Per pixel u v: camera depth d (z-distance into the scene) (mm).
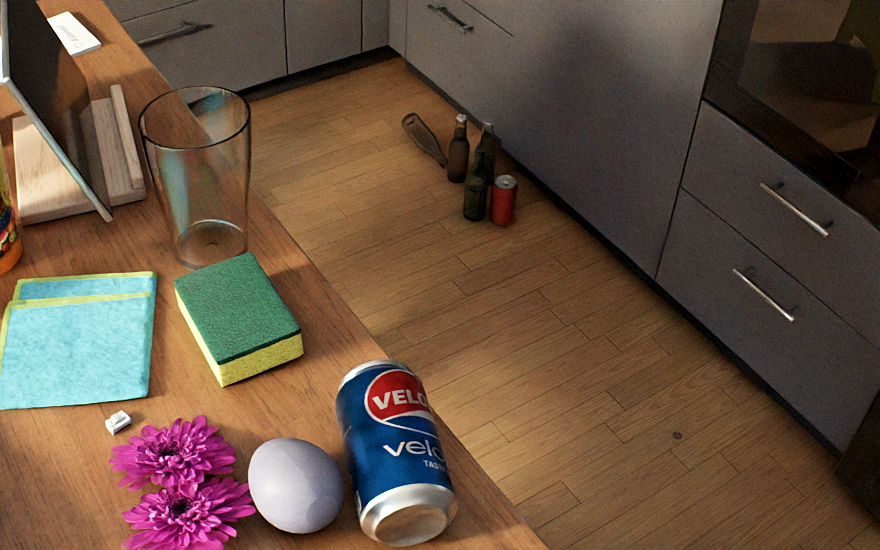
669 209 2083
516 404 2071
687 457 1975
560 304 2296
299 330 732
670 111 1968
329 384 736
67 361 732
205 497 632
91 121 936
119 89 976
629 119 2091
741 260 1941
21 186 878
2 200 772
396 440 619
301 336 771
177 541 603
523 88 2393
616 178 2205
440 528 619
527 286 2337
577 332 2231
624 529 1845
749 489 1915
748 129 1811
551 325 2245
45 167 900
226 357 710
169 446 666
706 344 2213
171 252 838
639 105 2045
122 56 1078
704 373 2147
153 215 873
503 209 2453
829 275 1741
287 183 2599
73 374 723
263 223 869
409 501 593
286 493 600
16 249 816
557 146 2359
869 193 1592
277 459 613
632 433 2020
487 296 2308
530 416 2048
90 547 621
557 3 2154
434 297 2300
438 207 2544
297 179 2612
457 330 2225
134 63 1066
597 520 1860
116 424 693
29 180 885
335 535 639
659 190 2090
